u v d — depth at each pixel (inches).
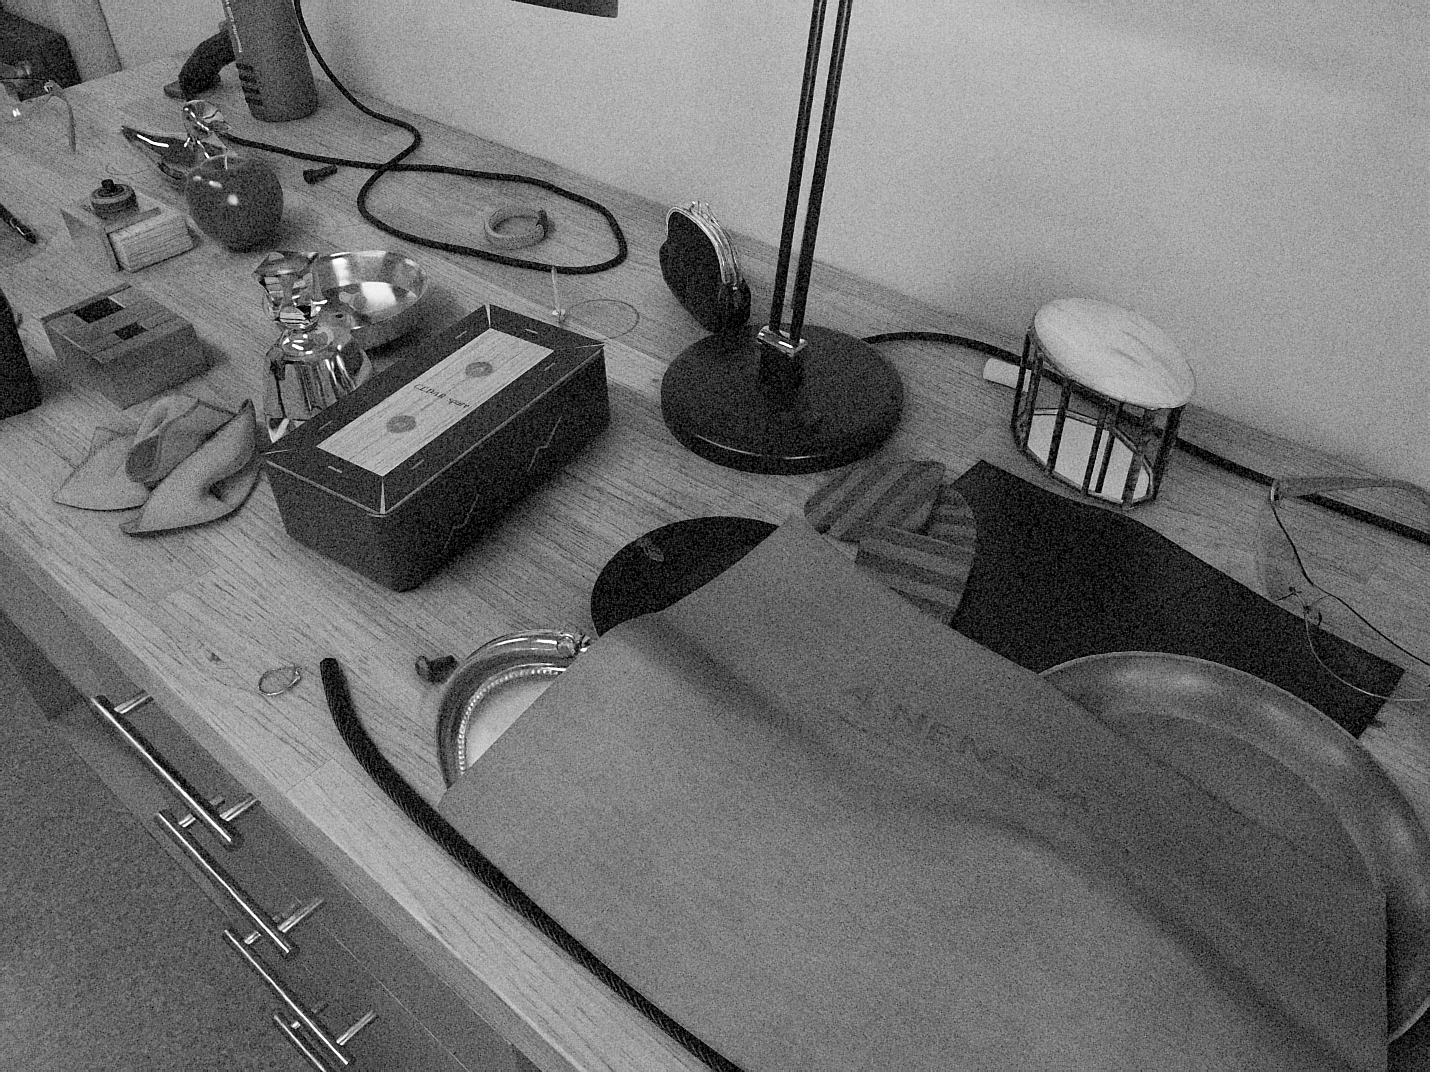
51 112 50.33
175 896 61.05
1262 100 27.16
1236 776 21.79
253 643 25.63
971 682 21.32
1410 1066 18.04
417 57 48.06
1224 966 15.88
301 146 46.65
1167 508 28.41
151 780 61.08
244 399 32.93
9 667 73.85
